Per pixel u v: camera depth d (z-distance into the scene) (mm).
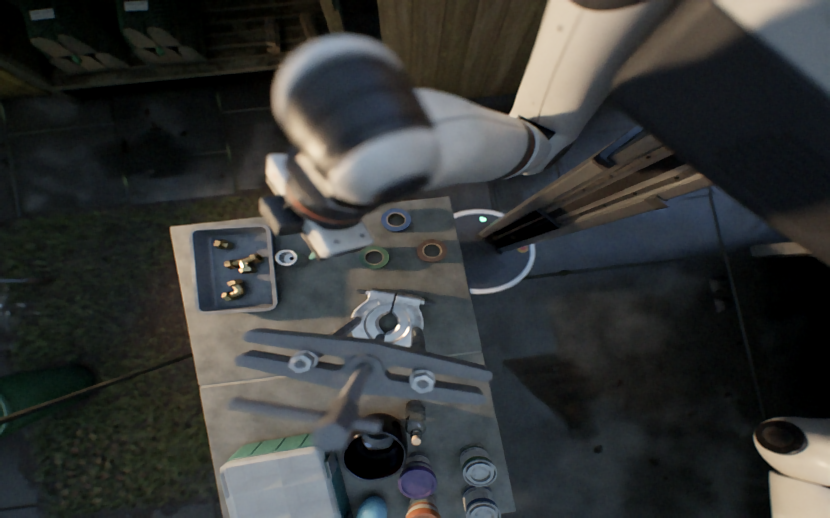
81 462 1210
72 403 1155
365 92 83
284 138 1279
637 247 1296
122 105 1266
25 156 1250
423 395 223
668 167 322
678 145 148
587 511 1253
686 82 122
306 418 138
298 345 222
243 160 1272
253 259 437
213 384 459
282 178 173
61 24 991
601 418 1267
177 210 1245
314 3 1186
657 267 1294
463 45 944
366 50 84
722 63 109
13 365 1220
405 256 470
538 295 1279
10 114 1255
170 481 1207
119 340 1226
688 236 1302
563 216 559
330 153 93
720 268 1300
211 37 1173
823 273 1310
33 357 1225
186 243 463
